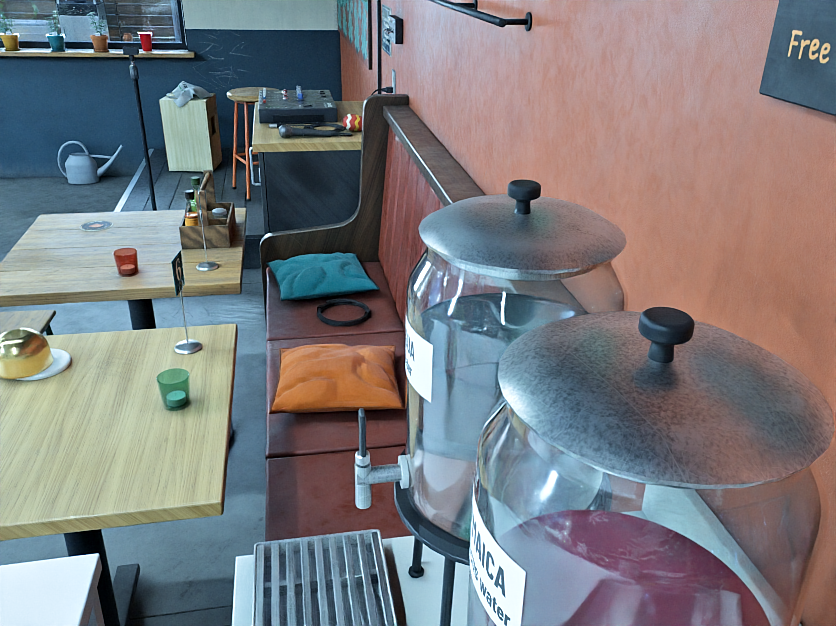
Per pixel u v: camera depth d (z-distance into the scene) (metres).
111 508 1.304
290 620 0.853
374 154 2.937
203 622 2.018
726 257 0.863
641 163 1.050
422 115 2.621
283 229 3.147
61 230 2.533
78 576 1.149
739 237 0.836
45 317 2.596
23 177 5.685
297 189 3.085
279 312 2.673
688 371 0.429
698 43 0.895
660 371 0.428
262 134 3.114
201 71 5.584
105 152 5.709
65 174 5.568
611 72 1.127
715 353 0.452
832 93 0.669
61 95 5.491
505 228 0.649
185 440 1.483
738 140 0.828
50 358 1.714
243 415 2.893
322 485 1.823
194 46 5.504
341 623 0.850
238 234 2.533
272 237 3.007
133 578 2.085
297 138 3.063
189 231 2.378
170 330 1.900
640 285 1.075
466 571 0.956
